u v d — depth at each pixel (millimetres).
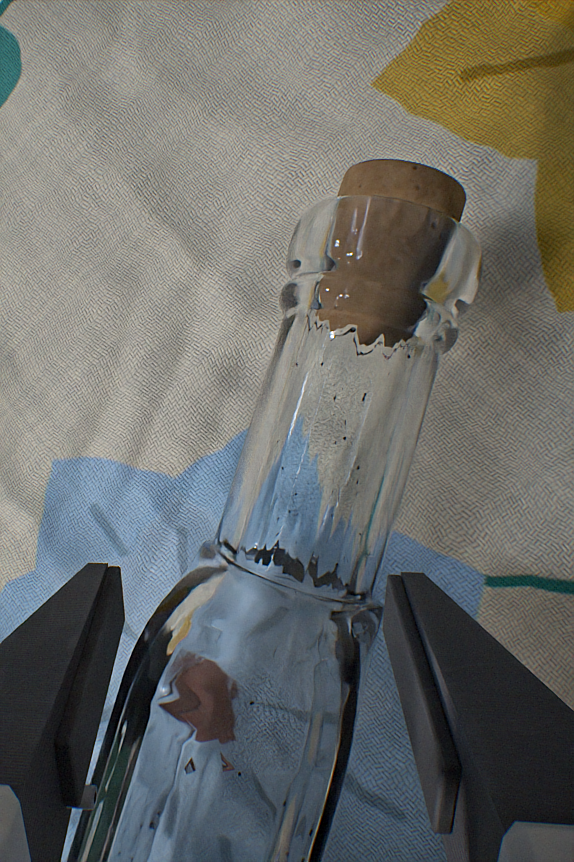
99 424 149
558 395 122
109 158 156
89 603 95
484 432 125
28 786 68
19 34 169
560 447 120
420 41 137
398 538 127
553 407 122
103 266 153
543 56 130
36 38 167
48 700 77
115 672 141
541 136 128
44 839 73
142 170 153
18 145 165
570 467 120
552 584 118
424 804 120
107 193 155
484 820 64
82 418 150
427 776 77
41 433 153
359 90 140
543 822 60
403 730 123
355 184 104
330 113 141
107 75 159
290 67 145
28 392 155
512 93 131
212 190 147
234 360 141
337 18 143
